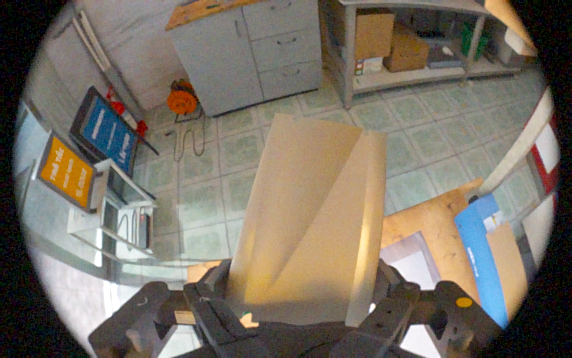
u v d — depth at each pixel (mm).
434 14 1714
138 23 1337
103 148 1098
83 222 840
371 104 1691
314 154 152
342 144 155
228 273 124
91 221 839
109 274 1202
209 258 1238
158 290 89
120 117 1317
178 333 1000
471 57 1425
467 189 392
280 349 60
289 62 1512
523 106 1524
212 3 1184
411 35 1504
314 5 1210
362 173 145
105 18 1177
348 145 155
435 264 333
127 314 64
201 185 1498
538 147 1065
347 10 1089
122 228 1297
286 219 133
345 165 148
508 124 1439
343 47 1614
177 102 1702
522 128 1393
